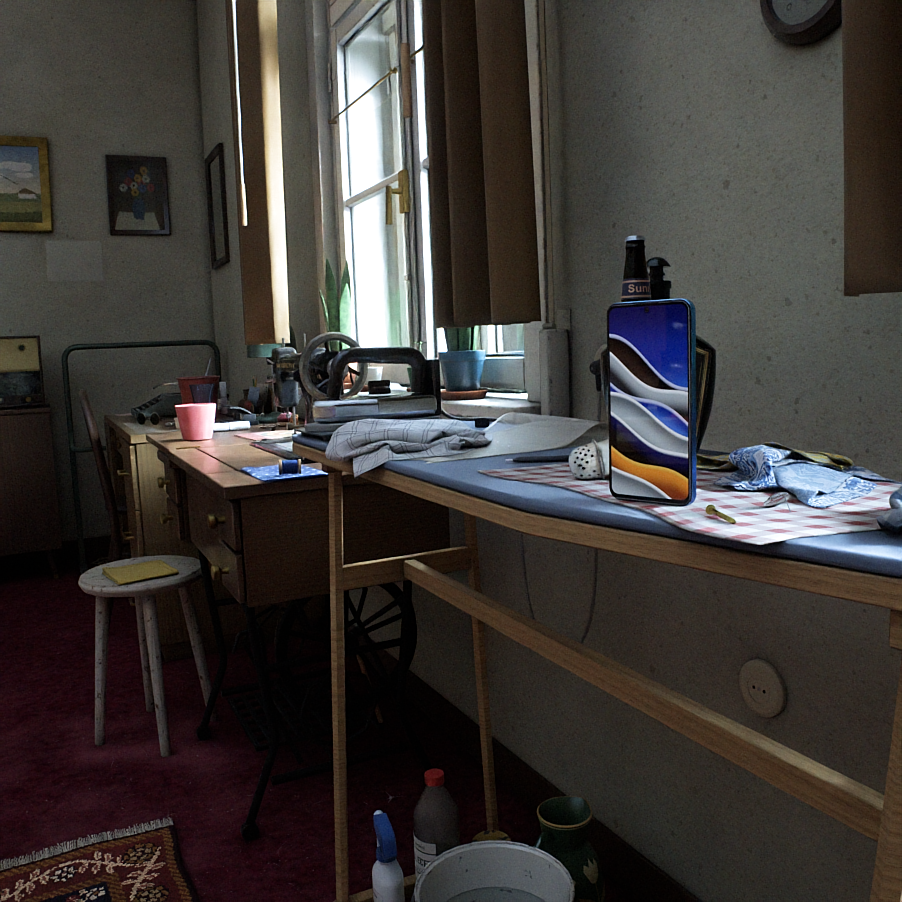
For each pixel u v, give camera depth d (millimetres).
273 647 2784
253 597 1462
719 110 1122
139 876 1532
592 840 1547
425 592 2169
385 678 1877
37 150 3913
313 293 2799
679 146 1198
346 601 1778
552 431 1237
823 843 1063
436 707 2154
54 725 2215
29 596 3474
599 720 1507
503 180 1199
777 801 1132
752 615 1151
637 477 673
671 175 1219
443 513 1621
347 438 1080
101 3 3983
